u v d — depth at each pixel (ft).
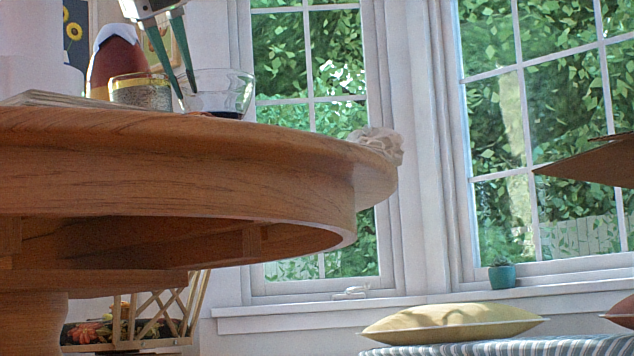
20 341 3.978
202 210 3.031
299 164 3.385
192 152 3.041
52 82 3.284
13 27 3.340
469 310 7.974
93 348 8.568
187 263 4.142
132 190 2.898
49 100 2.786
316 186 3.521
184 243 4.167
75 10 10.679
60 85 3.307
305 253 4.910
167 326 9.045
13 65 3.182
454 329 7.699
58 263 4.899
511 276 9.093
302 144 3.130
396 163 4.051
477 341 7.820
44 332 4.043
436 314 7.977
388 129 4.002
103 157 2.873
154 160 2.957
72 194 2.810
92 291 4.236
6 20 3.349
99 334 8.572
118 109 2.954
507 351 7.257
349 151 3.362
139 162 2.926
